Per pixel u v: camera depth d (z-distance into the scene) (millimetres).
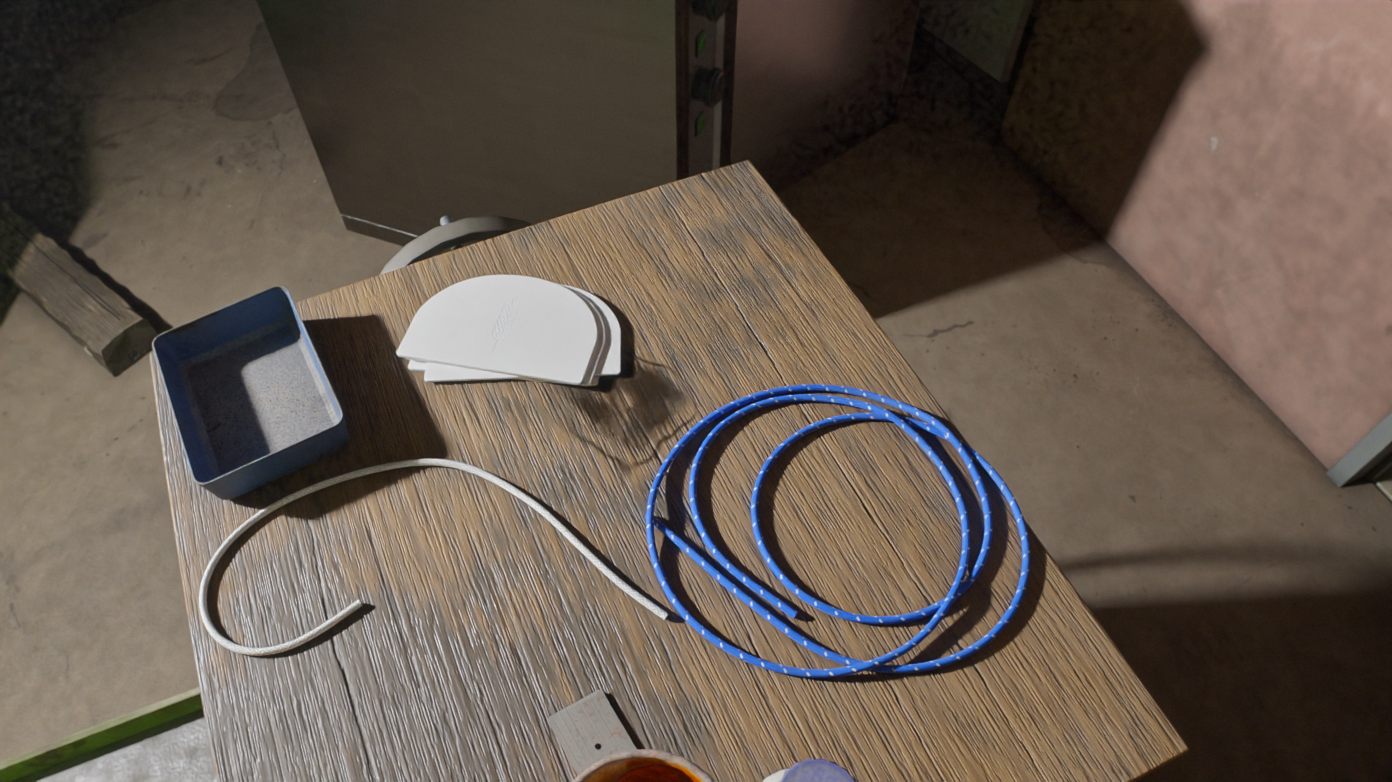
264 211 1938
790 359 542
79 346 1750
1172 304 1689
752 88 1359
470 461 512
